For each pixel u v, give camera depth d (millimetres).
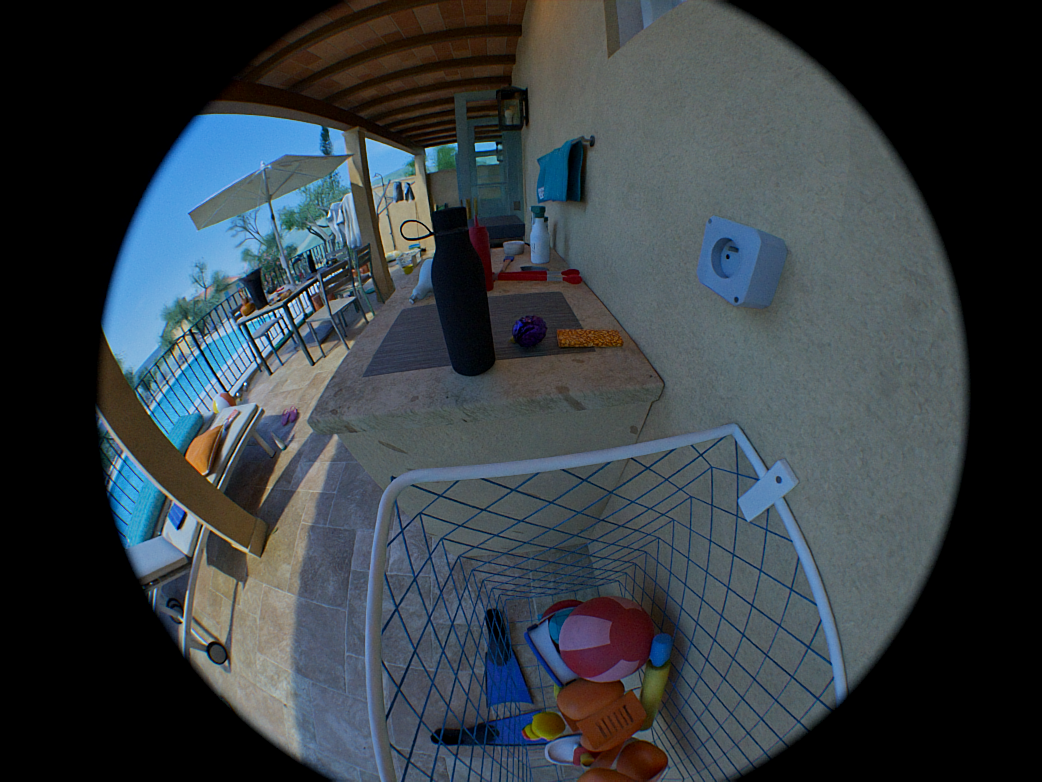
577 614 357
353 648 584
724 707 125
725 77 87
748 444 215
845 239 77
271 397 1750
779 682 78
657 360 408
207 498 540
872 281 66
